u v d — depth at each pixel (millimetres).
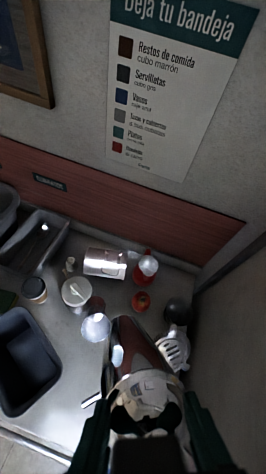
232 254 660
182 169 478
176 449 88
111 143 486
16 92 444
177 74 344
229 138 396
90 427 144
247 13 270
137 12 302
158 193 554
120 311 685
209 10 278
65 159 570
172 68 340
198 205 548
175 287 762
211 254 685
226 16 278
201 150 432
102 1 307
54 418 516
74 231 832
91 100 426
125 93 392
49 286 695
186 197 541
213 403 446
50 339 609
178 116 393
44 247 769
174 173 494
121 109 418
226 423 384
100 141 495
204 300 710
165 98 377
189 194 531
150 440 94
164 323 685
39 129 525
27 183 712
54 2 325
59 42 365
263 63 302
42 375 557
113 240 800
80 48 362
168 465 81
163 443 91
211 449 119
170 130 418
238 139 393
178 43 314
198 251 696
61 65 393
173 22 298
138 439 95
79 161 565
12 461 1059
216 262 721
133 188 570
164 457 85
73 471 114
